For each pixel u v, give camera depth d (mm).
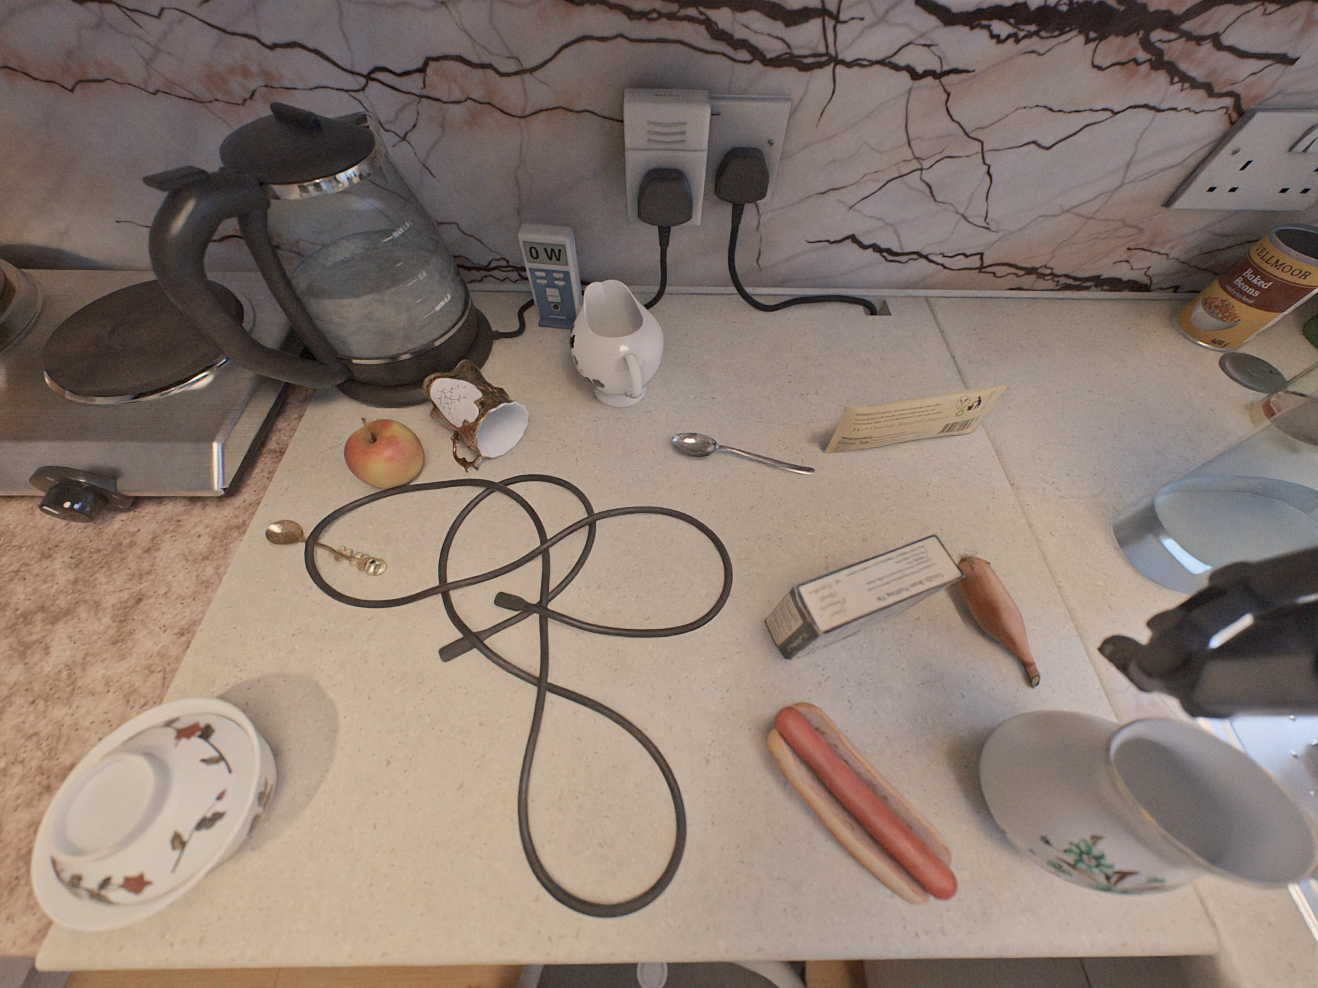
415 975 924
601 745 332
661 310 572
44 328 457
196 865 251
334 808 310
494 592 387
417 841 302
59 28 381
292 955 274
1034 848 270
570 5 371
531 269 497
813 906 289
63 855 226
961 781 325
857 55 398
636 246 541
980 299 594
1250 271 500
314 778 319
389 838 303
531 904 287
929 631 378
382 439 397
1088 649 374
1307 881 298
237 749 275
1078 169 475
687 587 393
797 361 531
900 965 711
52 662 355
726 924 284
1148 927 287
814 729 307
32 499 426
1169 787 274
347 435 467
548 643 358
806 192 492
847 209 507
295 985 914
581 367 437
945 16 378
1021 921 288
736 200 466
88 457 390
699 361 529
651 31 385
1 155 459
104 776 249
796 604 305
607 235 530
